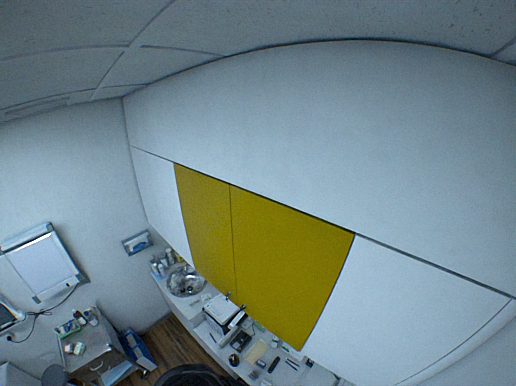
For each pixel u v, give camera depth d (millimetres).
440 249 263
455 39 131
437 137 222
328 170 381
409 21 144
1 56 100
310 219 449
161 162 935
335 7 166
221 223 727
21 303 768
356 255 394
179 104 657
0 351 532
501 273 174
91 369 903
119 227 1430
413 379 348
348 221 387
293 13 200
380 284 370
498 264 179
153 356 1663
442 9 92
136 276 1678
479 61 130
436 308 282
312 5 171
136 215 1535
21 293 775
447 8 87
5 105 309
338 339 521
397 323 360
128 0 129
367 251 372
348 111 310
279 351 1301
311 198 432
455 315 250
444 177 232
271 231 556
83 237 1188
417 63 200
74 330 1059
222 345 1304
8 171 645
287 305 637
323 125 353
